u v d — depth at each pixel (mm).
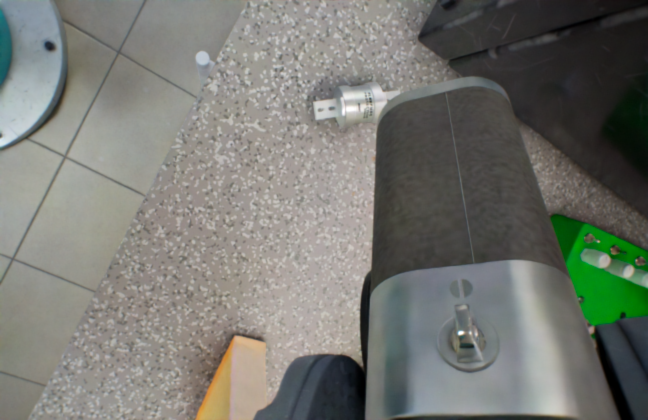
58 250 1120
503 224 58
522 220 59
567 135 322
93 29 1049
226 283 324
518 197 62
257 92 304
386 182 75
